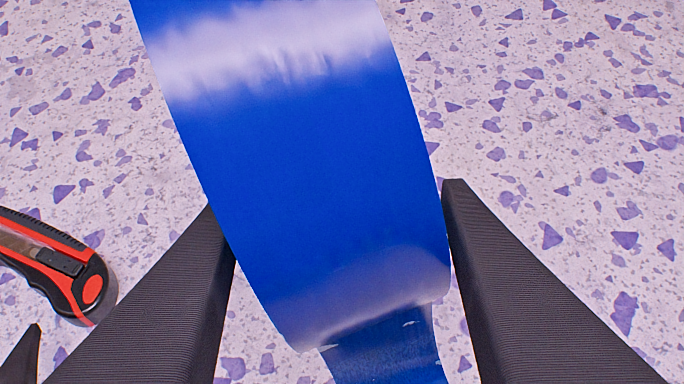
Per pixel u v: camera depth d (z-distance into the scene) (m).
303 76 0.071
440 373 0.160
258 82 0.071
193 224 0.095
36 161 0.460
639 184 0.432
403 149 0.075
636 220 0.415
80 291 0.372
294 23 0.071
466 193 0.100
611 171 0.439
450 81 0.494
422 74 0.499
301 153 0.073
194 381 0.071
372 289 0.088
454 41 0.520
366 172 0.075
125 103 0.491
